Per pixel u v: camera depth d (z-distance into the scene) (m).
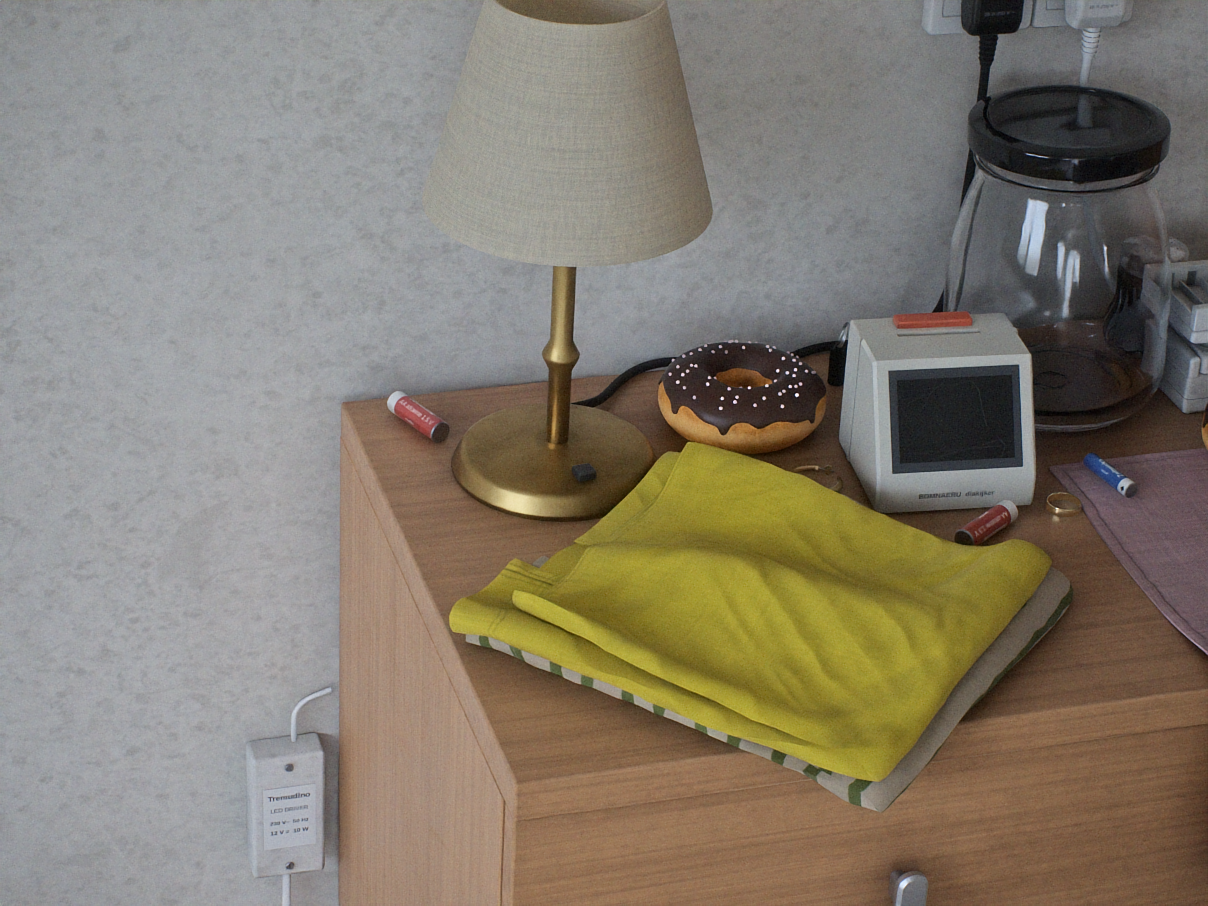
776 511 1.772
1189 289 1.955
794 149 1.940
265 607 1.995
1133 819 1.717
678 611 1.684
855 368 1.849
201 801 2.056
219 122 1.817
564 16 1.772
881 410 1.812
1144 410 1.957
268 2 1.788
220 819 2.068
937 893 1.701
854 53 1.918
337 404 1.935
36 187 1.803
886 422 1.812
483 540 1.779
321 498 1.966
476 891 1.685
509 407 1.922
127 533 1.937
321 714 2.050
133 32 1.773
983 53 1.913
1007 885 1.714
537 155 1.680
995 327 1.856
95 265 1.839
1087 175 1.829
